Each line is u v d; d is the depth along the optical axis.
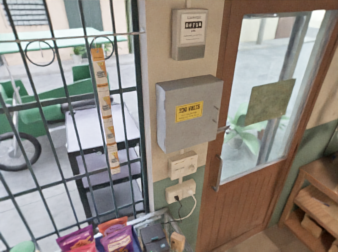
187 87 0.909
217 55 1.019
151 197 1.323
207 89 0.960
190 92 0.927
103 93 0.783
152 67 0.904
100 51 0.714
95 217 1.280
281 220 2.299
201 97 0.966
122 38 2.772
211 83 0.954
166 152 1.026
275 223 2.374
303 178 1.971
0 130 3.006
